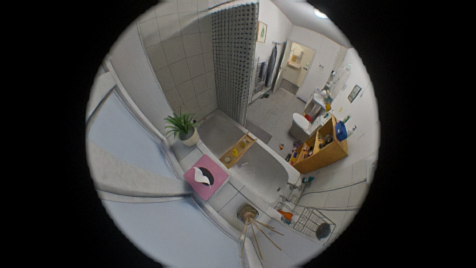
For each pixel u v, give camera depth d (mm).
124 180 55
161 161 265
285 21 898
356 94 360
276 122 2128
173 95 811
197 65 788
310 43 1197
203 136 1500
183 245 61
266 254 90
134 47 91
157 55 417
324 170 658
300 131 1616
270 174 1263
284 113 2331
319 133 965
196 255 53
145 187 91
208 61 844
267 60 1660
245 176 1326
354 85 394
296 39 1424
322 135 945
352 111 456
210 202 298
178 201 178
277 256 65
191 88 936
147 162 173
